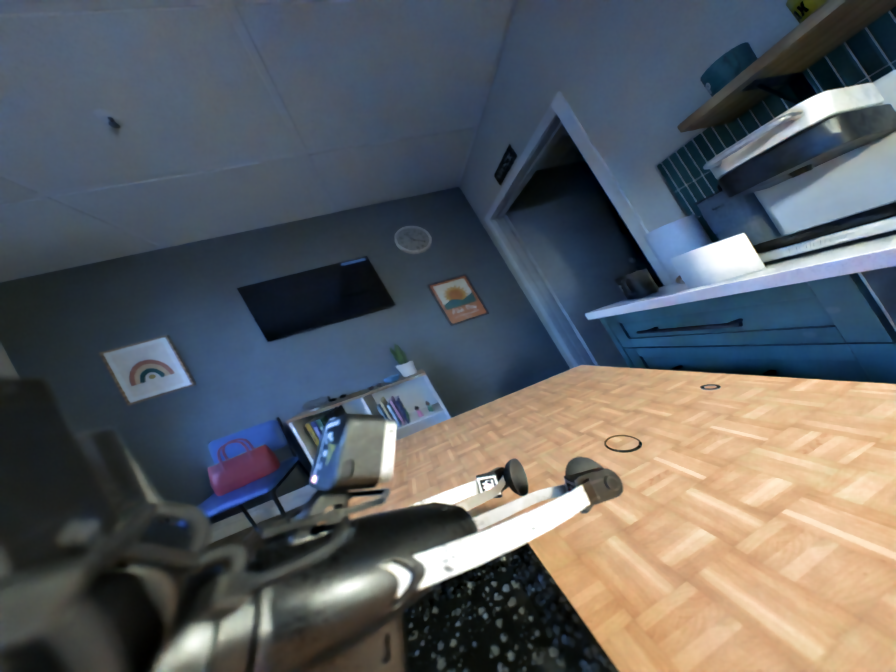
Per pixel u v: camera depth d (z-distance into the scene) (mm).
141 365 1613
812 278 346
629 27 781
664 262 765
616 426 381
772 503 201
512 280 2124
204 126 1087
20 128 904
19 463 54
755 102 639
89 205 1263
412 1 912
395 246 1998
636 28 769
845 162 442
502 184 1663
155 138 1071
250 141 1212
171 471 1577
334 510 106
